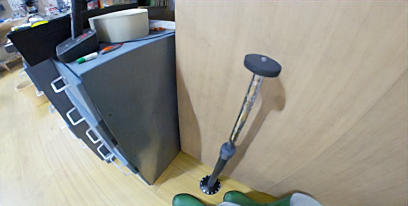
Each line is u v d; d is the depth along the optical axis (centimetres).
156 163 58.8
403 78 12.3
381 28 11.5
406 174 17.0
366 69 15.5
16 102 94.6
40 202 43.3
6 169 48.5
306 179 38.6
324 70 20.5
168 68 41.3
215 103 41.3
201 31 30.4
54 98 37.4
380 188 22.8
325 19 16.1
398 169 17.9
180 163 76.6
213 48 31.5
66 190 52.3
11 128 71.1
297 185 42.9
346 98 20.0
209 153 60.9
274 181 47.7
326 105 23.4
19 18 125.5
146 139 45.1
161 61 37.2
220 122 44.9
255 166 48.5
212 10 26.1
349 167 26.7
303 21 18.4
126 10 35.6
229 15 25.0
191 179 69.8
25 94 80.9
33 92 85.8
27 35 17.7
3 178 44.3
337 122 23.3
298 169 37.3
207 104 43.4
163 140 56.7
